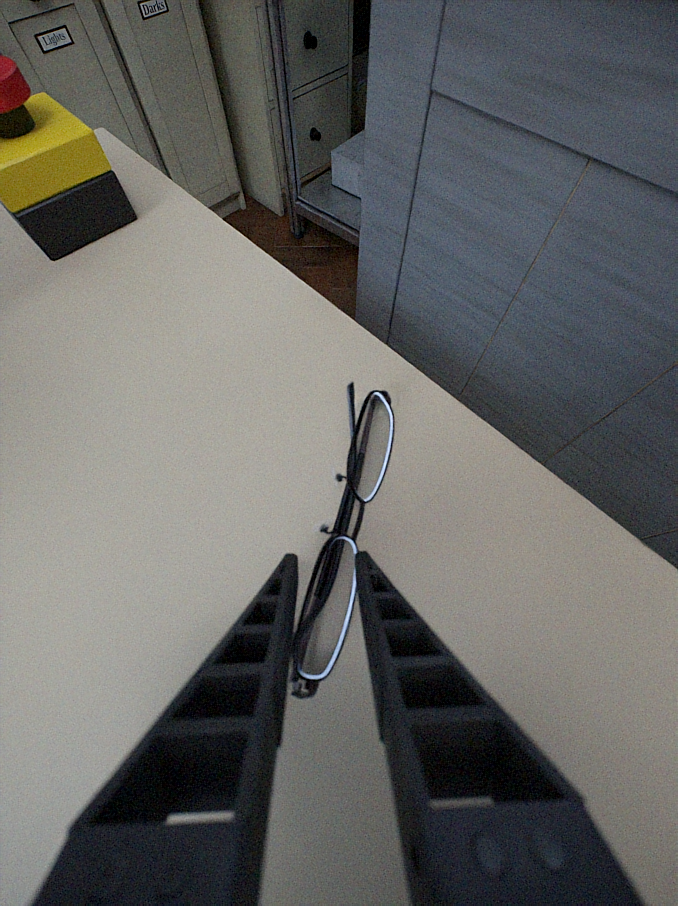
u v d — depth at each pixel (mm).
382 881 116
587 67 138
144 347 210
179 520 166
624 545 159
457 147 191
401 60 182
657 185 145
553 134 158
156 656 143
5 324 219
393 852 118
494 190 192
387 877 116
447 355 302
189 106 1085
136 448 182
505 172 183
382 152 223
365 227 273
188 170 1198
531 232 192
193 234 253
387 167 227
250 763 62
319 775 127
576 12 131
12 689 139
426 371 338
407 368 201
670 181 142
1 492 173
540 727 132
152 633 147
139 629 147
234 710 84
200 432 186
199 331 215
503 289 226
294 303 224
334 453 180
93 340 213
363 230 277
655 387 198
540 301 213
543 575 154
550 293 206
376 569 129
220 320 218
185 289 230
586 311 198
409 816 58
